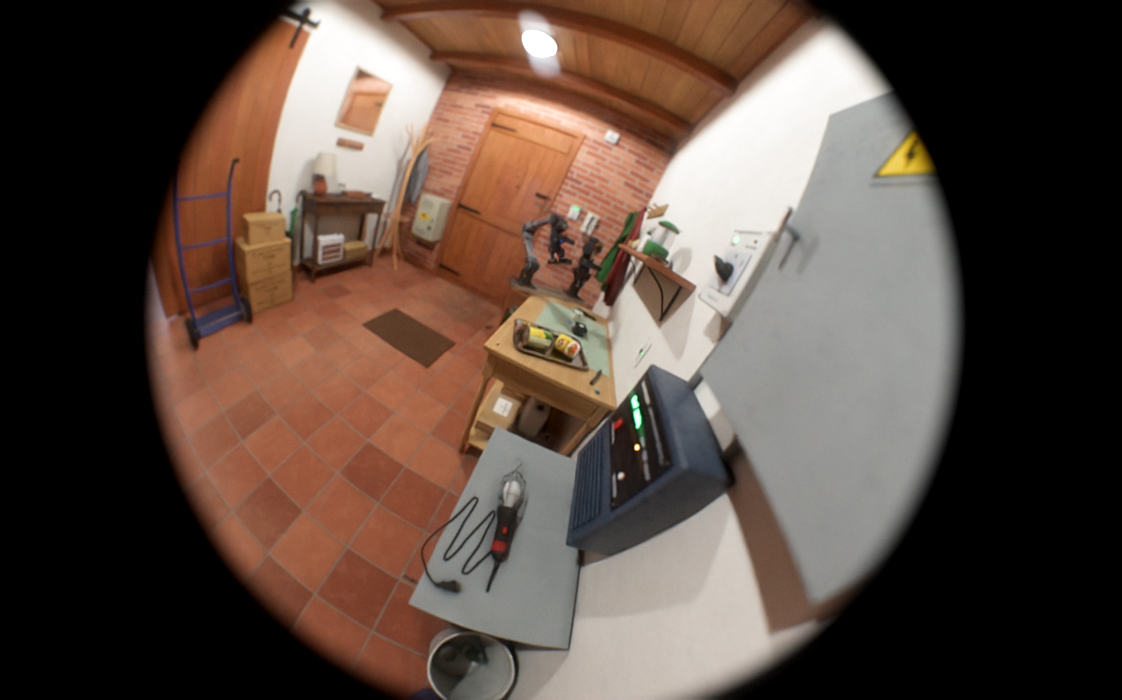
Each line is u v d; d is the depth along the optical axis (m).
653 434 0.382
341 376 1.183
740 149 0.675
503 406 1.389
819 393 0.147
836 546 0.060
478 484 0.583
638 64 1.131
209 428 0.400
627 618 0.241
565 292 1.777
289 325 1.187
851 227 0.145
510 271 2.834
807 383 0.166
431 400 1.429
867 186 0.118
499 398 1.431
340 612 0.290
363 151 1.719
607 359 1.203
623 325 1.342
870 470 0.069
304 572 0.328
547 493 0.645
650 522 0.330
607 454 0.505
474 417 1.074
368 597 0.399
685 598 0.198
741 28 0.450
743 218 0.561
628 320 1.295
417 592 0.273
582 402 0.932
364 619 0.317
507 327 1.053
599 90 1.589
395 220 2.462
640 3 0.583
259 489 0.437
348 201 1.637
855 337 0.125
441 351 1.860
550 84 1.912
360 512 0.672
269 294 1.114
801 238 0.228
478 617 0.273
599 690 0.126
